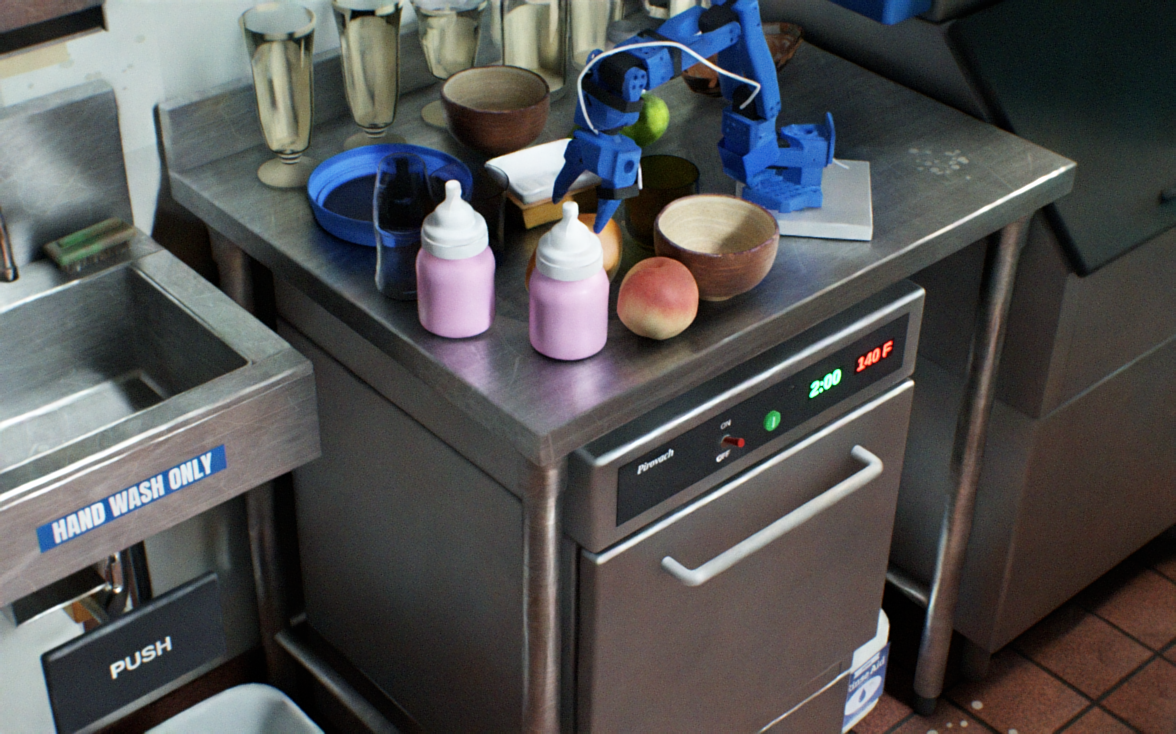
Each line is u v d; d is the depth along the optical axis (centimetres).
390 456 206.4
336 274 185.9
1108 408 244.8
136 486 171.7
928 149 211.0
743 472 193.2
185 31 198.3
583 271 168.6
